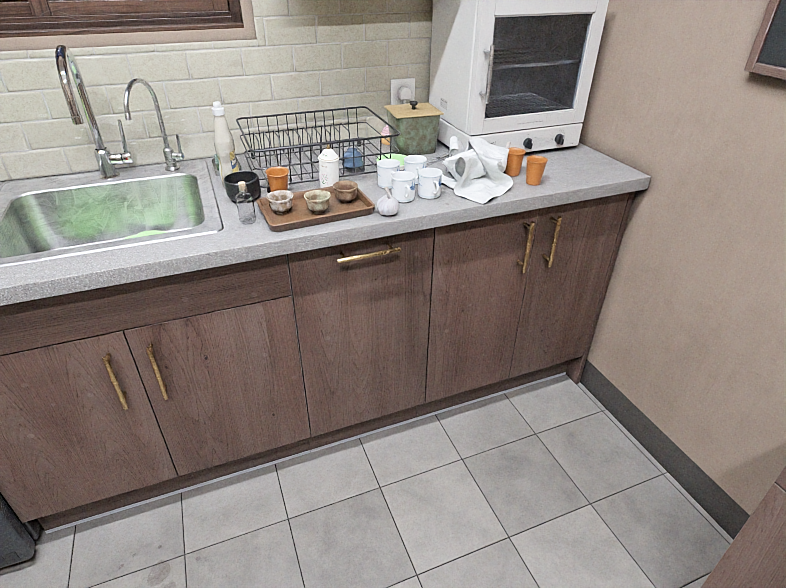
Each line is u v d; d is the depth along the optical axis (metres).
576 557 1.475
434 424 1.876
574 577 1.429
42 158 1.444
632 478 1.695
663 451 1.715
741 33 1.205
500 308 1.644
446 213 1.314
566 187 1.449
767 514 0.934
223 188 1.418
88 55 1.360
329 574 1.429
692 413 1.569
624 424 1.868
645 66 1.470
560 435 1.840
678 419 1.626
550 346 1.854
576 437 1.834
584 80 1.583
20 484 1.315
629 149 1.586
